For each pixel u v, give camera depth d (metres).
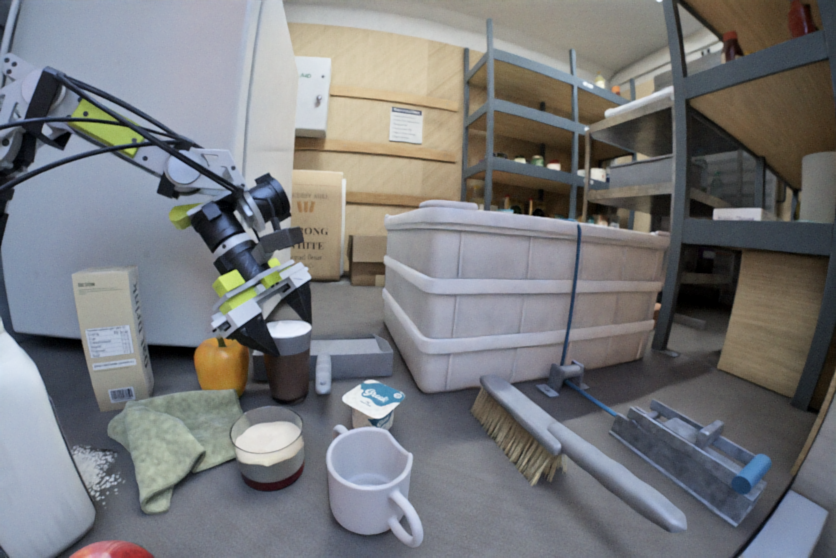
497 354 0.436
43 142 0.212
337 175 1.333
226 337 0.303
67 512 0.120
